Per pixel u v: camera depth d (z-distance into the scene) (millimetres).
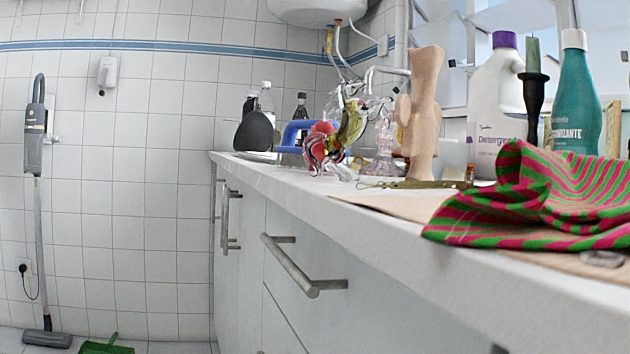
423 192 430
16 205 1629
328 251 445
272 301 697
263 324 767
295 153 732
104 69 1646
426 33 1591
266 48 1916
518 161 265
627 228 149
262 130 1417
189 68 1825
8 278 1627
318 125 596
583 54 581
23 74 1592
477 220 198
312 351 482
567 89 597
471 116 793
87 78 1693
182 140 1843
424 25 1528
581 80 572
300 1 1547
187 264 1889
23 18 1560
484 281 153
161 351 1769
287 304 601
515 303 135
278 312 653
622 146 634
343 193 374
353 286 378
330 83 2016
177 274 1878
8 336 1532
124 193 1784
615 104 467
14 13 1540
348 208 291
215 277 1819
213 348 1877
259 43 1905
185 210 1870
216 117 1878
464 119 1146
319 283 381
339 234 305
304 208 392
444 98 1633
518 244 161
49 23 1607
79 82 1683
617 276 119
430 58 528
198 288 1910
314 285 365
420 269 199
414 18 1514
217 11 1837
